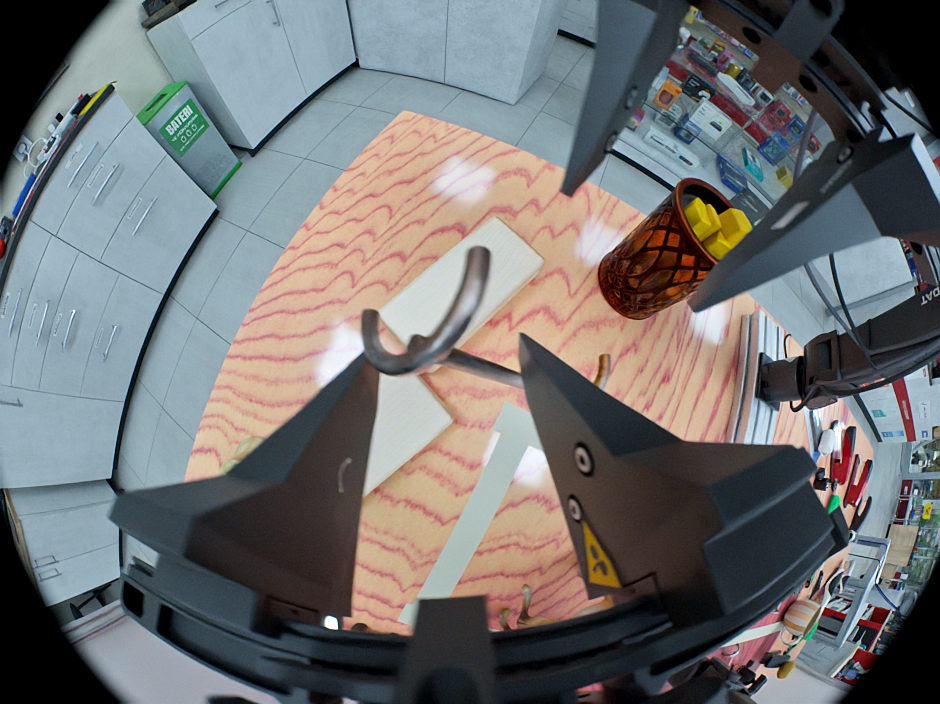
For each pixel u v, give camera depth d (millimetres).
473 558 274
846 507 346
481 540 279
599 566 55
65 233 276
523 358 94
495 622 258
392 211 337
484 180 360
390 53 1165
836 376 170
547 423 79
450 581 265
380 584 256
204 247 1005
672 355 343
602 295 346
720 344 357
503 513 287
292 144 1152
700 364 346
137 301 721
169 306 934
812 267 1508
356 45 1128
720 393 343
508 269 294
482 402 307
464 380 309
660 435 51
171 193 690
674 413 328
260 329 293
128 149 396
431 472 288
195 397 889
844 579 240
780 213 52
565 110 1376
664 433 52
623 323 342
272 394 282
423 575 264
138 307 736
